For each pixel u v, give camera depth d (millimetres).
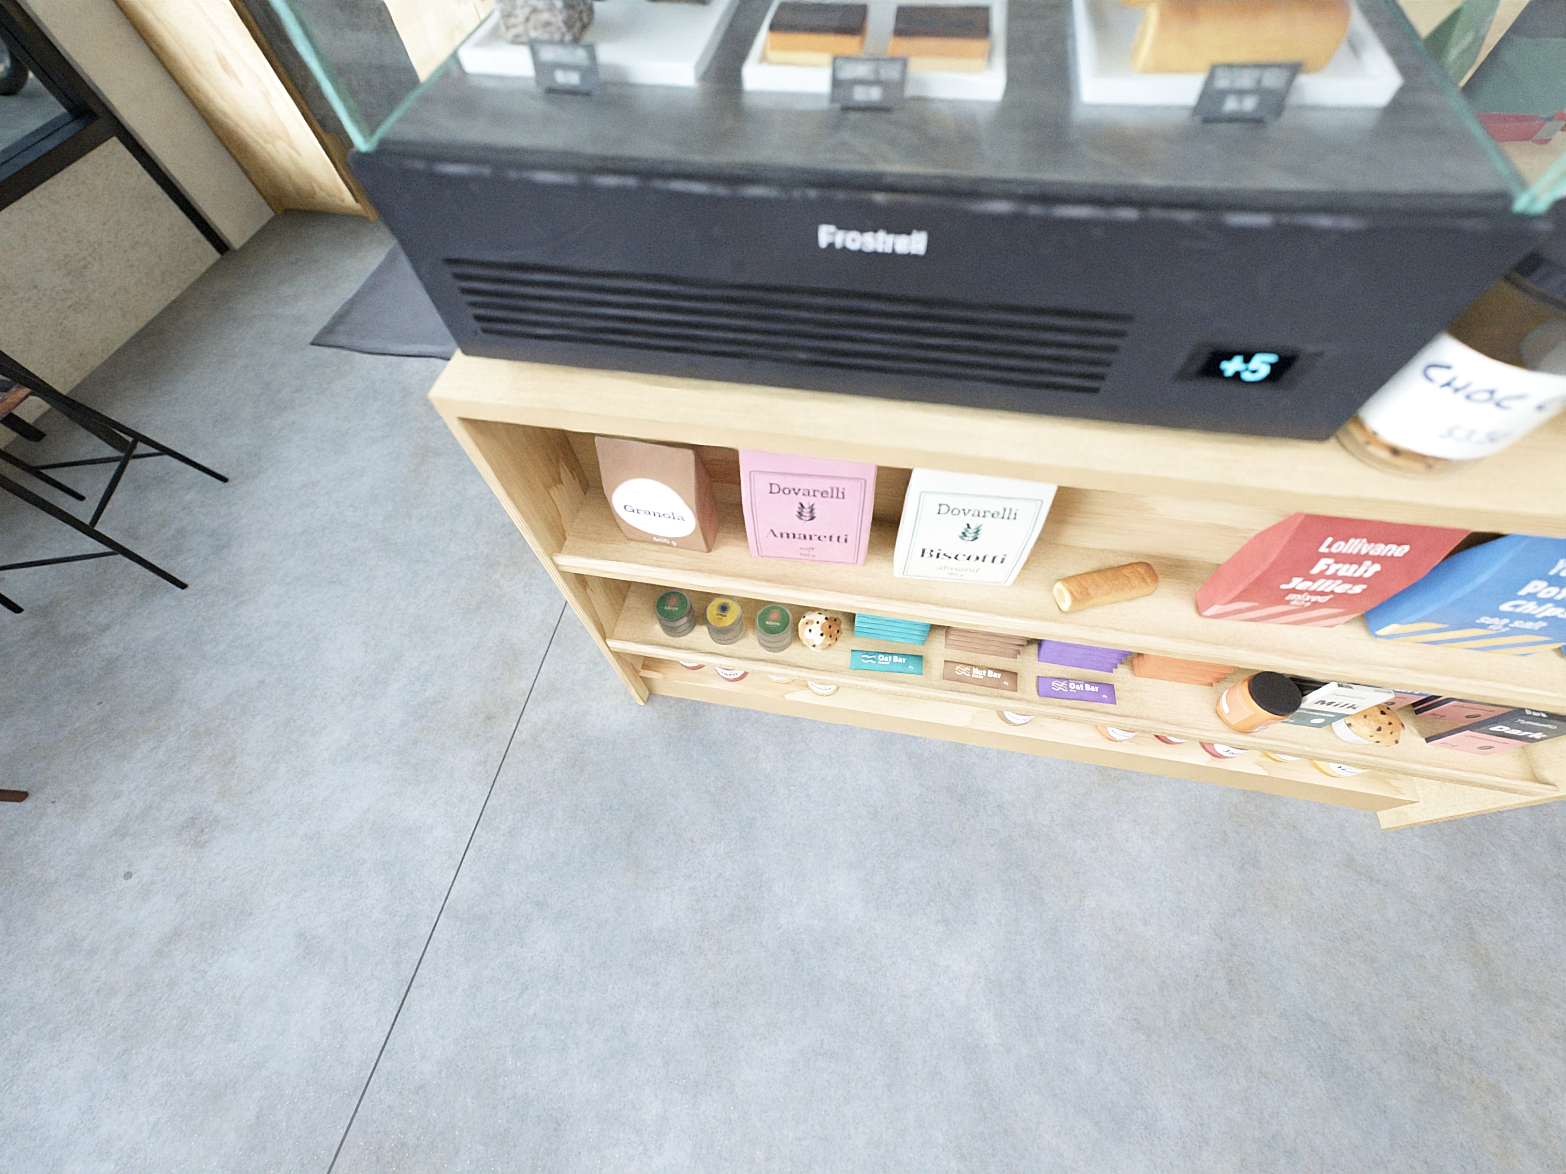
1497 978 1111
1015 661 1108
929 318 506
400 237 530
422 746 1365
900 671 1093
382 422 1876
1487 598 706
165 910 1220
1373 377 486
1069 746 1241
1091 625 832
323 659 1479
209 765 1359
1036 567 881
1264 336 471
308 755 1363
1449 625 756
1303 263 425
